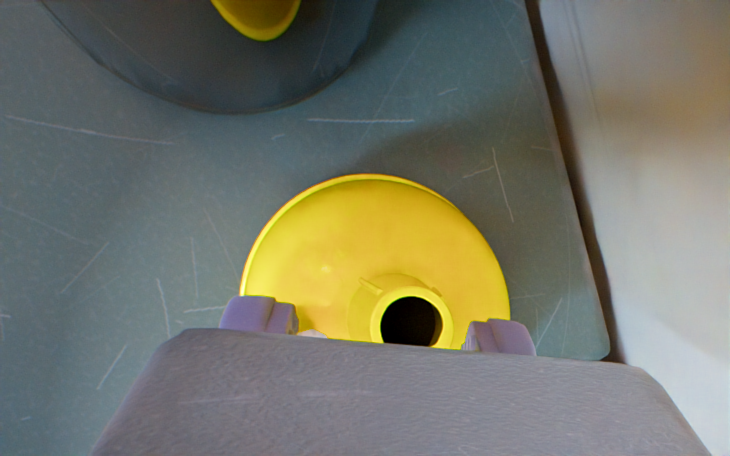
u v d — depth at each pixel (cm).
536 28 21.2
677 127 16.0
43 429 18.8
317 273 16.6
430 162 20.0
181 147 18.6
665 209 17.6
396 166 19.8
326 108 19.2
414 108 19.7
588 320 21.8
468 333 16.8
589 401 5.0
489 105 20.2
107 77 18.0
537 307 21.3
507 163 20.5
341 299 16.4
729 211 15.1
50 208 18.1
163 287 18.9
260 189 19.1
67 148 18.0
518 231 20.9
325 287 16.6
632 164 18.4
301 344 5.1
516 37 20.1
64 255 18.3
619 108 18.1
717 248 16.0
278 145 19.1
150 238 18.7
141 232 18.6
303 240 16.9
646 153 17.6
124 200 18.5
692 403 19.5
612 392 5.2
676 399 20.4
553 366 5.4
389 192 17.6
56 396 18.8
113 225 18.5
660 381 21.0
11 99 17.6
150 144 18.4
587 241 22.7
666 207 17.5
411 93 19.6
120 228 18.5
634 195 18.8
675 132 16.1
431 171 20.1
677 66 15.3
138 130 18.3
